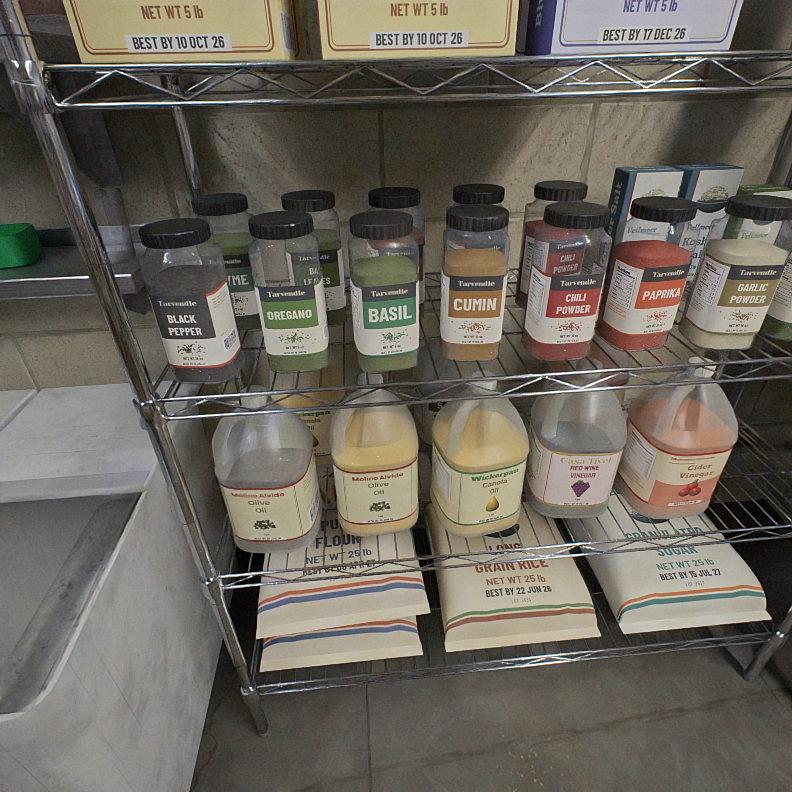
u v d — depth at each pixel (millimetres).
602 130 959
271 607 948
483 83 897
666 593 1079
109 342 1097
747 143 997
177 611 948
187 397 645
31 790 644
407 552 1012
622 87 922
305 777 1068
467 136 942
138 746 769
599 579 1198
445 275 650
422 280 795
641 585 1088
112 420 990
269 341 662
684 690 1204
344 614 981
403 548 1016
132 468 866
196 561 800
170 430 959
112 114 873
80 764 640
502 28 501
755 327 699
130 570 769
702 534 898
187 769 962
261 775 1073
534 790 1042
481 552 870
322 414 986
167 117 880
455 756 1096
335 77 872
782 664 1252
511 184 997
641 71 911
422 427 1057
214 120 889
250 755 1105
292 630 957
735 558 1134
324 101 481
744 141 995
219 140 907
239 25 479
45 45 626
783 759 1082
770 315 747
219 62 457
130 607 764
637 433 900
